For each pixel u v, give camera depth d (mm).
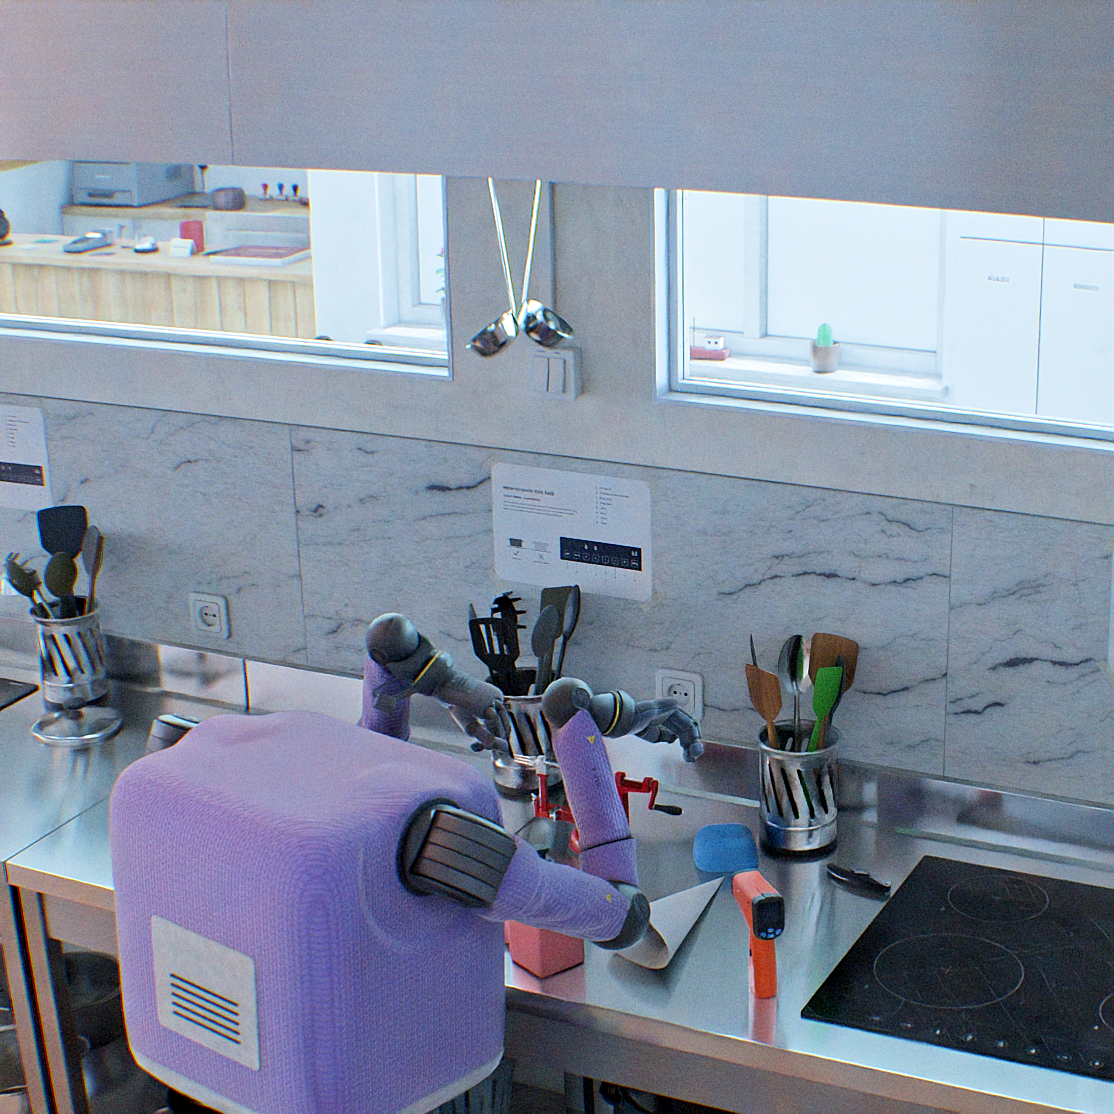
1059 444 3161
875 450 3274
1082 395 5599
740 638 3465
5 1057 3806
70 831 3392
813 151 2191
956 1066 2801
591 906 2697
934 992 2969
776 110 2190
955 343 5827
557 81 2268
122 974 2683
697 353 6110
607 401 3415
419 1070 2627
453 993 2653
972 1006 2934
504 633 3583
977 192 2143
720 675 3503
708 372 6058
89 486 3867
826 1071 2824
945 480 3249
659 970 3025
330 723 2769
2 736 3741
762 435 3335
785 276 6097
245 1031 2546
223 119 2440
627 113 2252
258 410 3674
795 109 2182
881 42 2124
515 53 2275
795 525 3358
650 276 3312
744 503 3377
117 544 3889
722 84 2202
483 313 3442
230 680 3866
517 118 2301
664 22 2200
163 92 2458
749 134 2210
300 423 3651
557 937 2990
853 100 2156
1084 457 3154
